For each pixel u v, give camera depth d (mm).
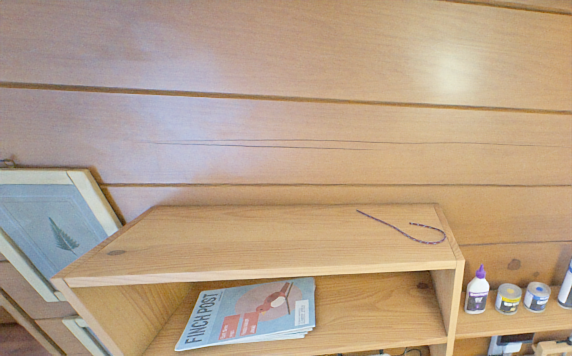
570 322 970
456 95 710
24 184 650
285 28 591
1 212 673
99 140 640
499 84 713
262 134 686
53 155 640
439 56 661
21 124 603
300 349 688
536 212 933
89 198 677
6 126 601
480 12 630
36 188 658
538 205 920
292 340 708
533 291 971
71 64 567
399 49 642
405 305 832
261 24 582
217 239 624
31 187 655
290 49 610
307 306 778
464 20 633
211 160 697
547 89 738
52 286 790
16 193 657
